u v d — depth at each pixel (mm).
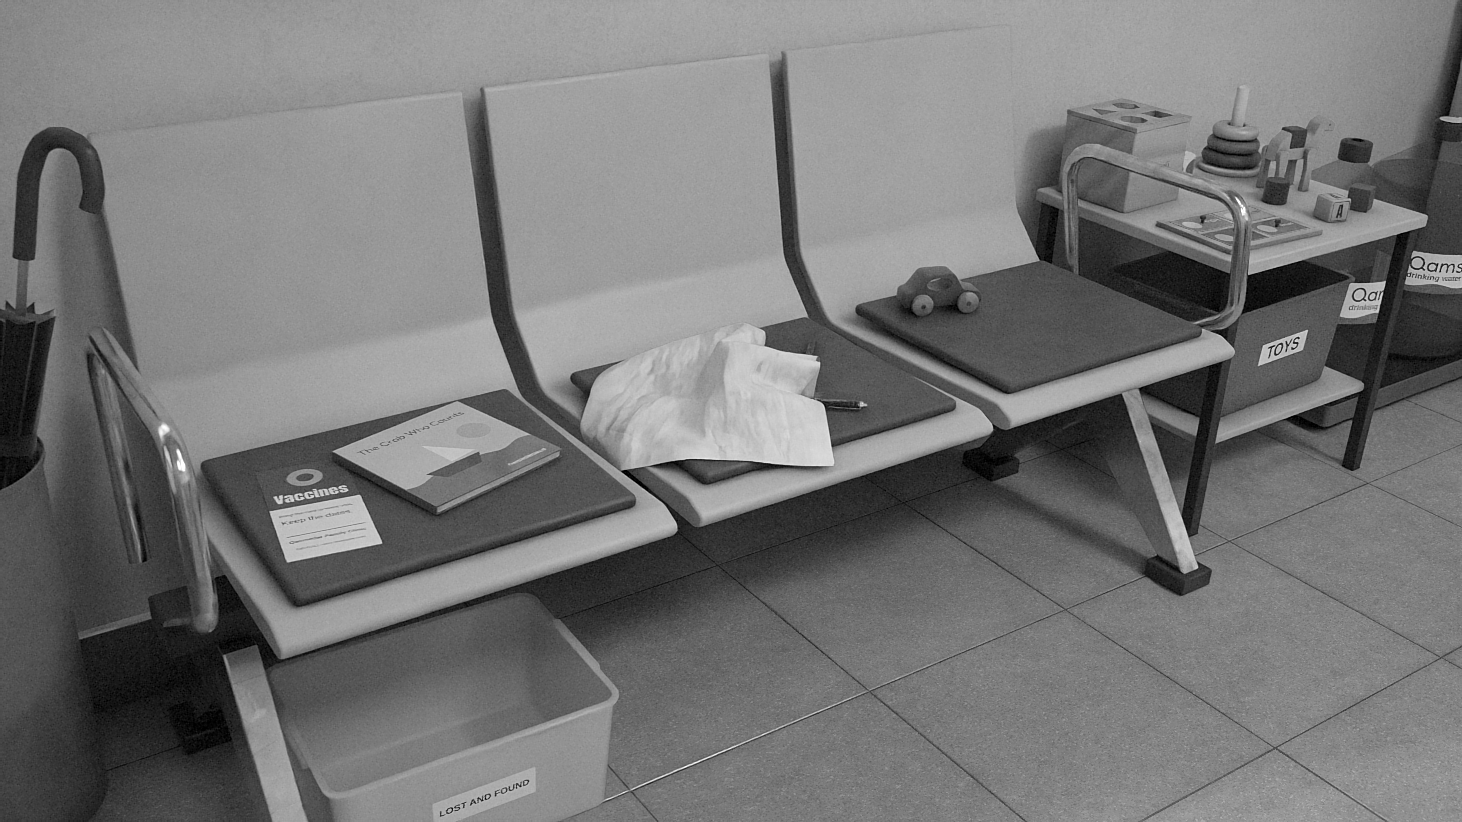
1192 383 2482
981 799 1860
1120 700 2056
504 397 1867
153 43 1687
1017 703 2043
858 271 2270
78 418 1804
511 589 2268
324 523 1569
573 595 2258
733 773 1892
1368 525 2526
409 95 1853
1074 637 2193
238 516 1584
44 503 1631
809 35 2216
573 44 1995
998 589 2308
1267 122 2950
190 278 1734
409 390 1876
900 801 1853
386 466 1664
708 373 1831
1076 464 2701
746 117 2129
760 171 2161
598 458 1770
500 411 1830
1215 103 2832
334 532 1553
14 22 1597
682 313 2100
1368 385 2637
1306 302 2500
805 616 2224
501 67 1947
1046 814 1838
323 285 1826
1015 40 2464
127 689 1976
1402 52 3126
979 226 2416
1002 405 1930
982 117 2386
